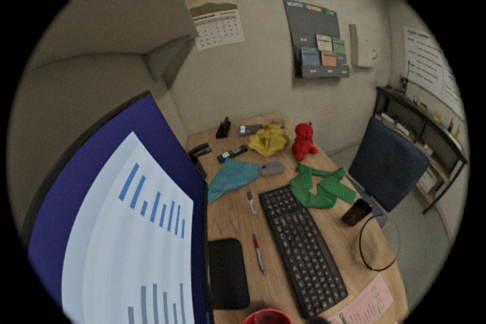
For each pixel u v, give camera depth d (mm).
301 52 630
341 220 311
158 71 518
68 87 90
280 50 667
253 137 714
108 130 107
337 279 178
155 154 197
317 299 159
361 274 160
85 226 52
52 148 70
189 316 93
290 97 910
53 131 71
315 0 352
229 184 507
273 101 917
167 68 633
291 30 560
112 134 113
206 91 793
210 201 480
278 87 848
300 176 469
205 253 238
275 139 597
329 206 358
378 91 866
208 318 118
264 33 581
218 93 818
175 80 698
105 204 84
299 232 316
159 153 210
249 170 566
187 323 79
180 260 158
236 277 265
